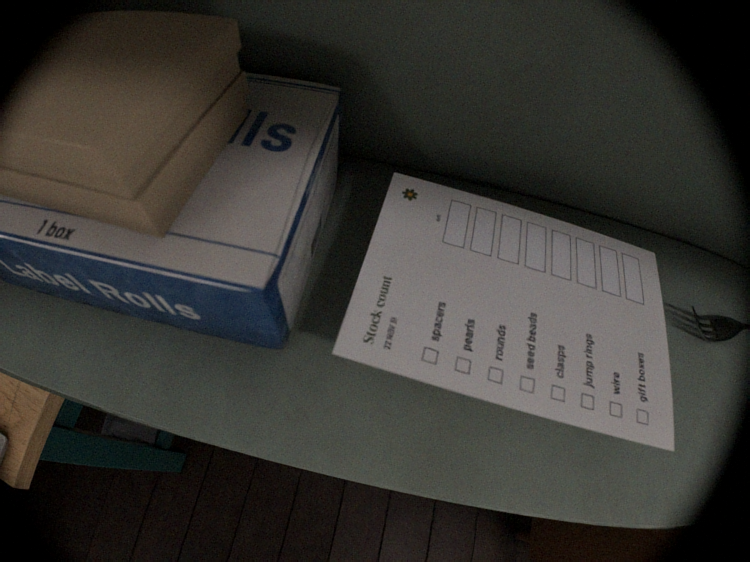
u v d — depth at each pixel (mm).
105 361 225
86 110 128
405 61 247
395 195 250
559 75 228
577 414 187
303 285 253
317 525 1047
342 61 256
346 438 216
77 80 138
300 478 1106
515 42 217
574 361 202
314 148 211
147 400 217
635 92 220
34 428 440
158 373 225
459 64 240
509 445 221
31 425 439
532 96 246
